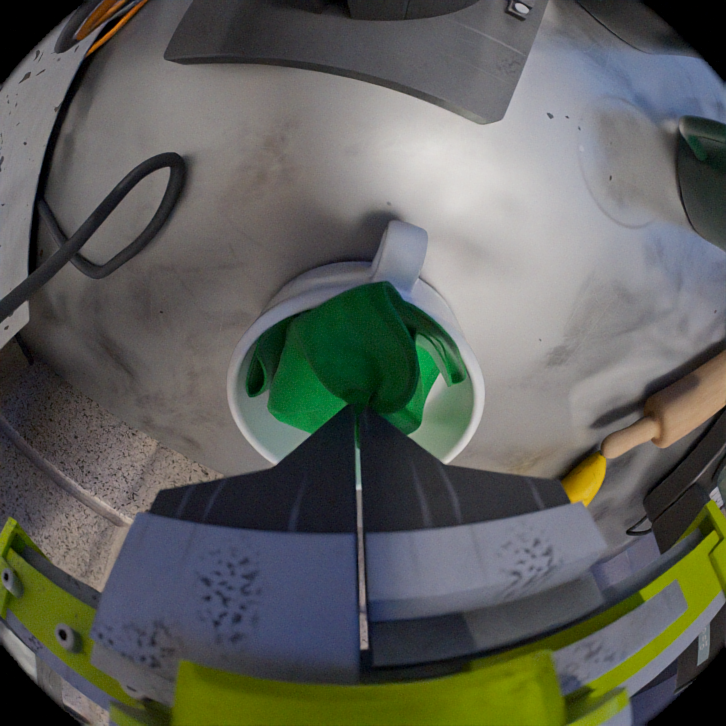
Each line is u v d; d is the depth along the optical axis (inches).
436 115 3.97
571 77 3.02
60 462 6.34
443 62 2.97
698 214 3.39
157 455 8.99
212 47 2.67
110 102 3.24
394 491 2.16
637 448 8.40
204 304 6.05
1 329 4.19
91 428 7.89
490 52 2.73
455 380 5.49
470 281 5.62
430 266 5.50
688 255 4.50
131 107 3.47
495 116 3.40
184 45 2.52
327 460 2.63
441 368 5.13
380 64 3.07
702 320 5.38
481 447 8.13
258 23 2.49
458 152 4.31
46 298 5.84
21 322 5.13
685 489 8.01
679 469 8.79
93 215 3.21
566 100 3.36
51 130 2.75
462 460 8.44
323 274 4.92
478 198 4.74
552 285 5.51
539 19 2.03
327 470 2.47
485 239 5.14
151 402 7.77
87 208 4.61
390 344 3.43
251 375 5.75
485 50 2.72
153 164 3.74
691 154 2.63
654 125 2.98
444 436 6.22
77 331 6.48
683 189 3.48
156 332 6.46
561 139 3.86
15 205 3.02
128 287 5.80
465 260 5.40
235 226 5.15
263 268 5.62
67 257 2.98
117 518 6.73
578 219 4.69
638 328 5.83
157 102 3.55
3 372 5.98
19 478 4.80
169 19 2.24
